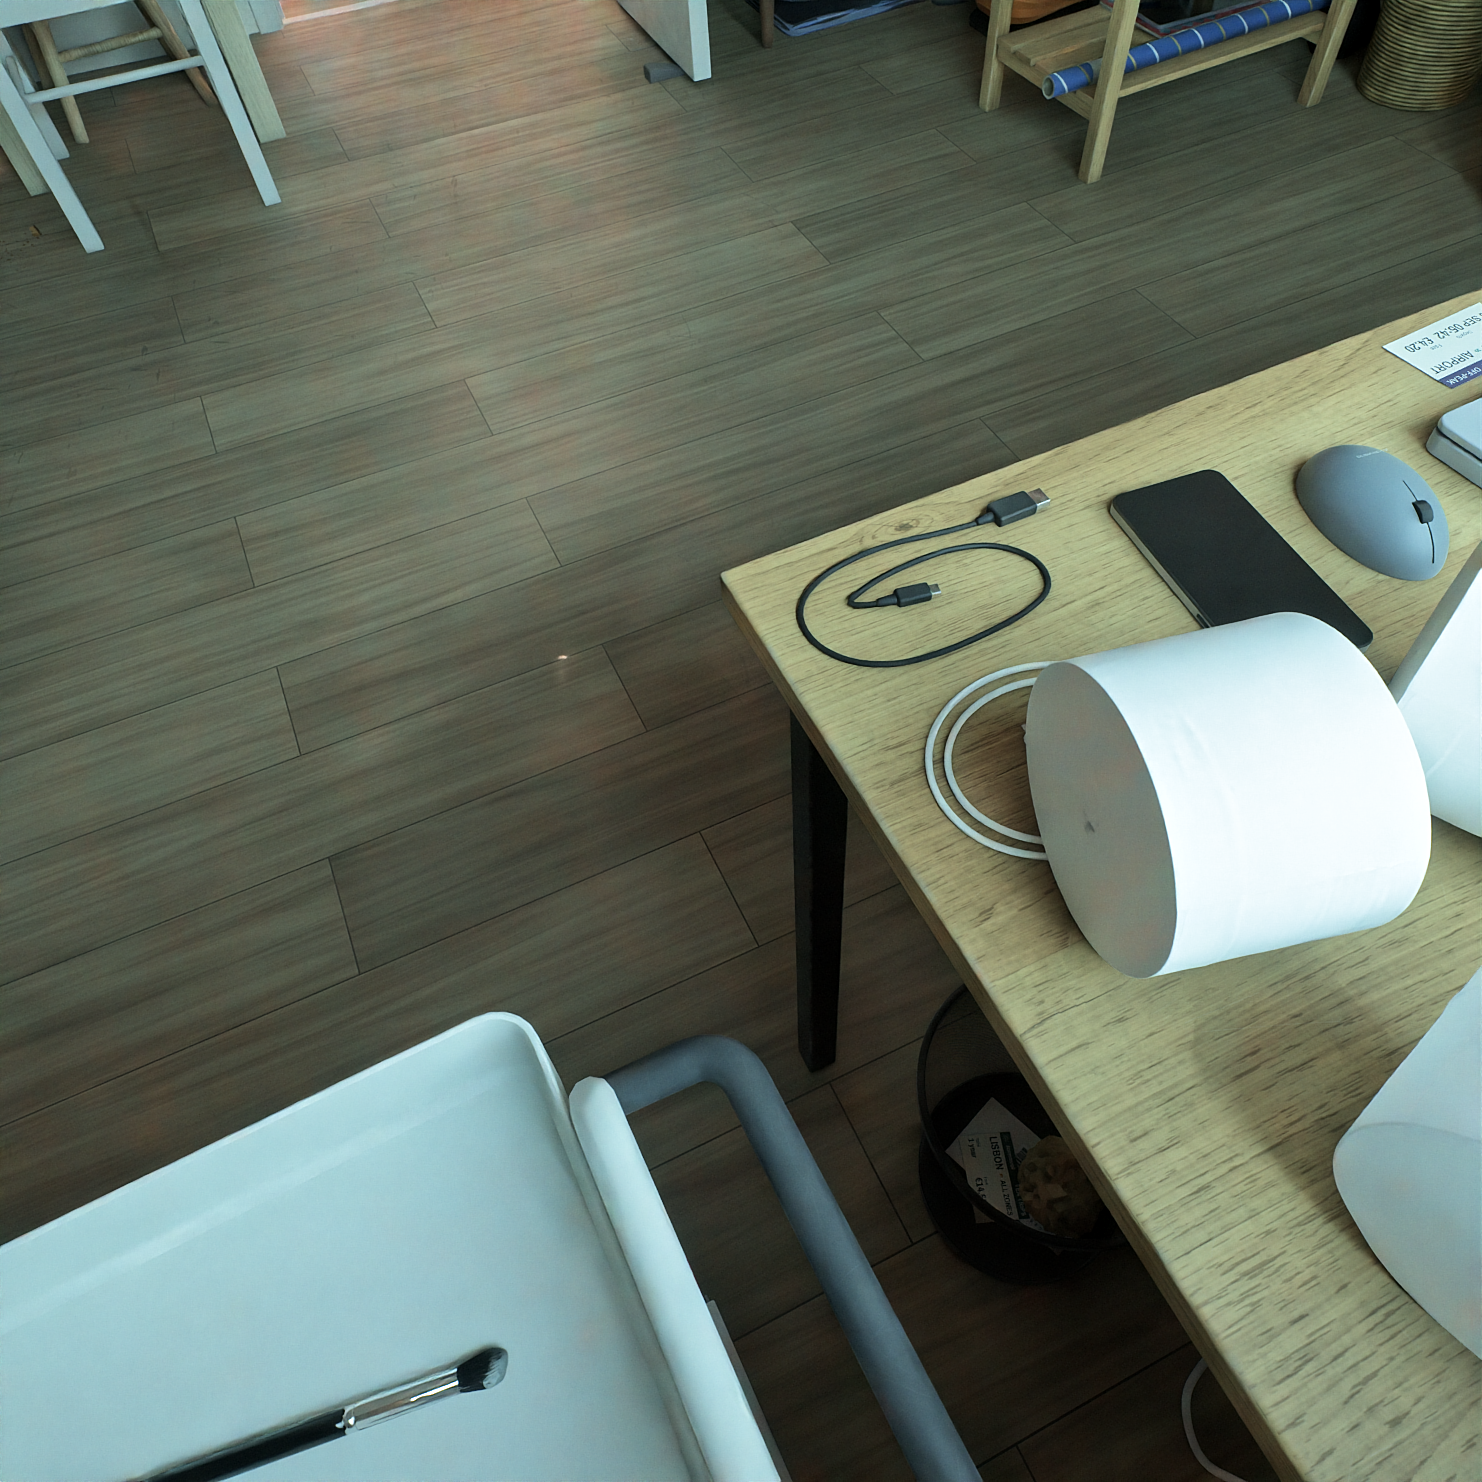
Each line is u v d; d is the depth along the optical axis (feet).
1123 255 6.960
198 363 6.804
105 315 7.160
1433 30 7.358
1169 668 1.377
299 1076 4.080
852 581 2.081
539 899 4.461
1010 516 2.128
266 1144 1.416
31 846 4.754
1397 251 6.795
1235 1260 1.364
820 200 7.563
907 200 7.498
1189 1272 1.359
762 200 7.606
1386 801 1.297
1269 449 2.232
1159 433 2.281
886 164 7.795
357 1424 1.307
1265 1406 1.277
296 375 6.685
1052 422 6.053
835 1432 3.338
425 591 5.543
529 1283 1.408
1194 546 2.044
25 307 7.253
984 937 1.633
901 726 1.872
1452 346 2.382
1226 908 1.304
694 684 5.089
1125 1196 1.415
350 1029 4.177
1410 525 1.969
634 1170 1.249
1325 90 8.006
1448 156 7.383
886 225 7.330
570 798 4.747
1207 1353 1.350
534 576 5.566
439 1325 1.386
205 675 5.283
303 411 6.471
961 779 1.801
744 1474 1.074
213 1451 1.324
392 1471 1.300
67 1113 4.052
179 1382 1.368
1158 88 8.190
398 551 5.727
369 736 5.010
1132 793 1.345
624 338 6.742
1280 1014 1.542
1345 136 7.621
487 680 5.171
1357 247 6.848
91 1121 4.029
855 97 8.401
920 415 6.153
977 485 2.220
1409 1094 1.184
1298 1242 1.373
